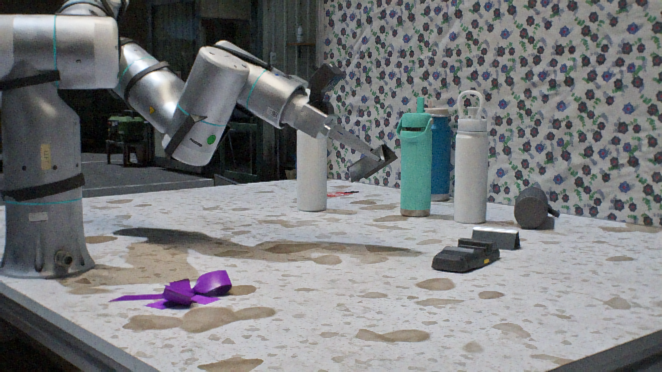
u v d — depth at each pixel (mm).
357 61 2575
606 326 1109
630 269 1446
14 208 1354
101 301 1214
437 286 1317
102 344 1044
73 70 1344
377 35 2498
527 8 2076
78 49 1334
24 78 1319
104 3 1590
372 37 2515
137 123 10223
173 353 988
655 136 1841
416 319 1135
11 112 1332
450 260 1409
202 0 10661
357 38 2567
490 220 1938
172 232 1757
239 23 11046
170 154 1544
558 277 1383
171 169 9938
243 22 11084
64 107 1370
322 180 2042
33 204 1346
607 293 1281
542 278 1375
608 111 1925
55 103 1356
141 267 1432
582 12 1958
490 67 2179
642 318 1148
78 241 1398
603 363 1015
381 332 1076
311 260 1498
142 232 1755
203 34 9577
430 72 2344
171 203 2161
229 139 10039
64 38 1330
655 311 1183
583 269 1443
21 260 1353
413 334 1068
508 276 1387
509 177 2159
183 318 1131
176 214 1988
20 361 3246
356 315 1152
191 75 1522
